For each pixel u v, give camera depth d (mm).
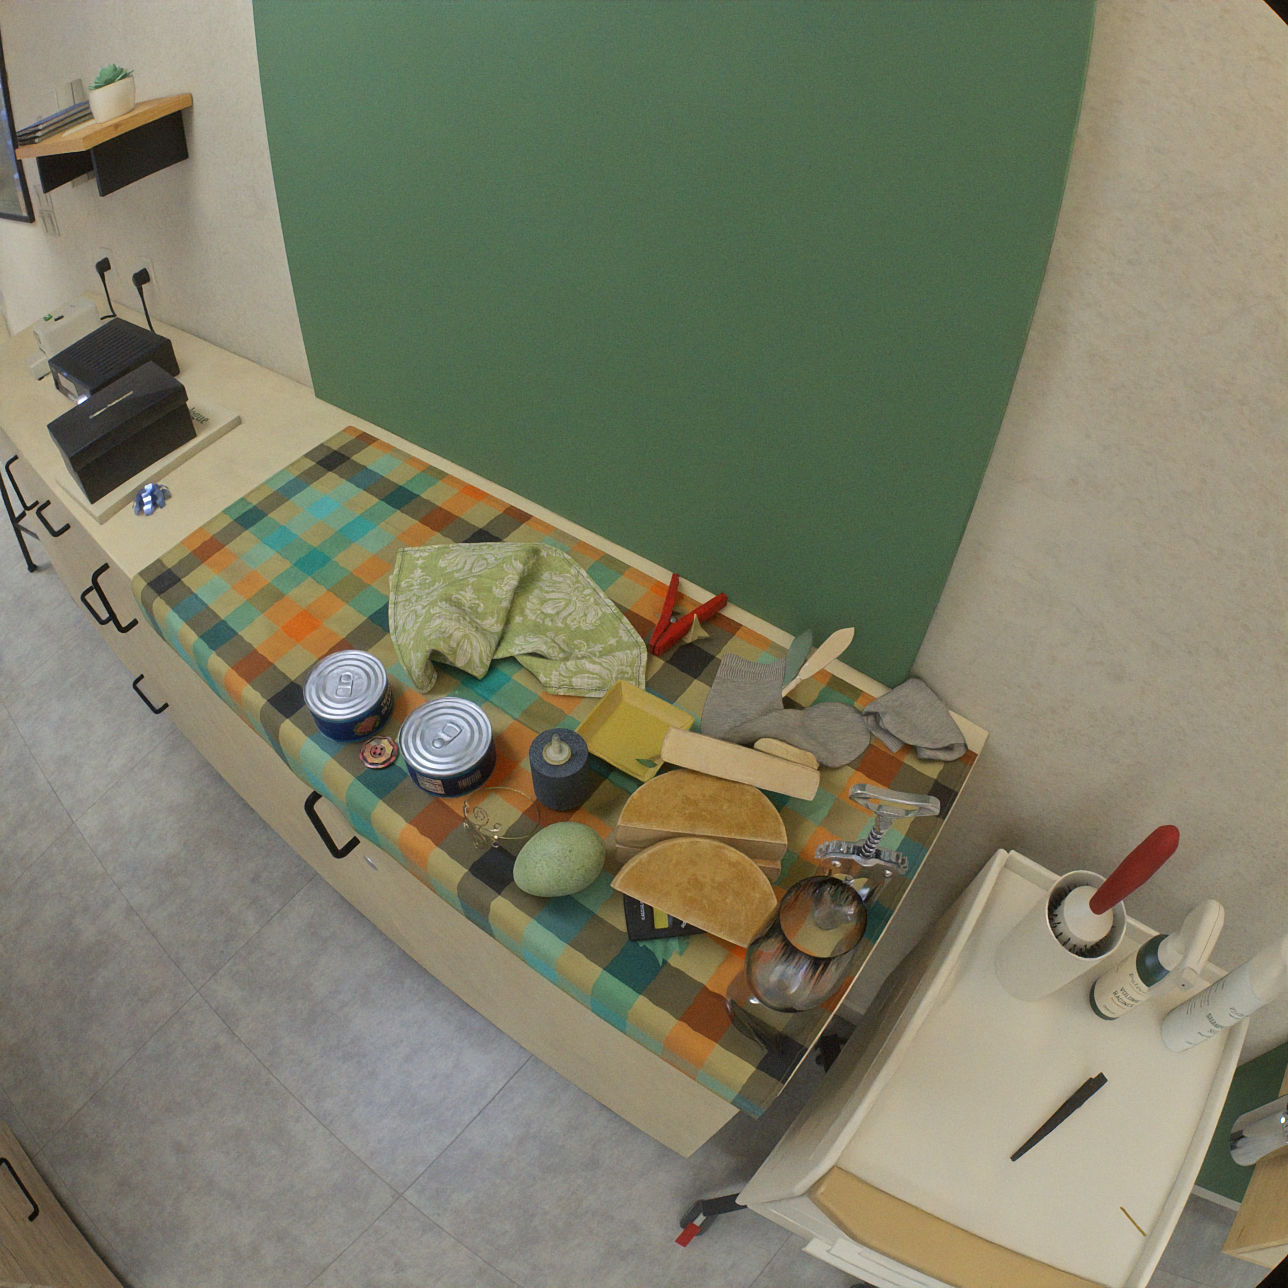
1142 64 320
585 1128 1275
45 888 1499
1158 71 316
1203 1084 542
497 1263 1085
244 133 892
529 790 729
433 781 700
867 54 424
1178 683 592
